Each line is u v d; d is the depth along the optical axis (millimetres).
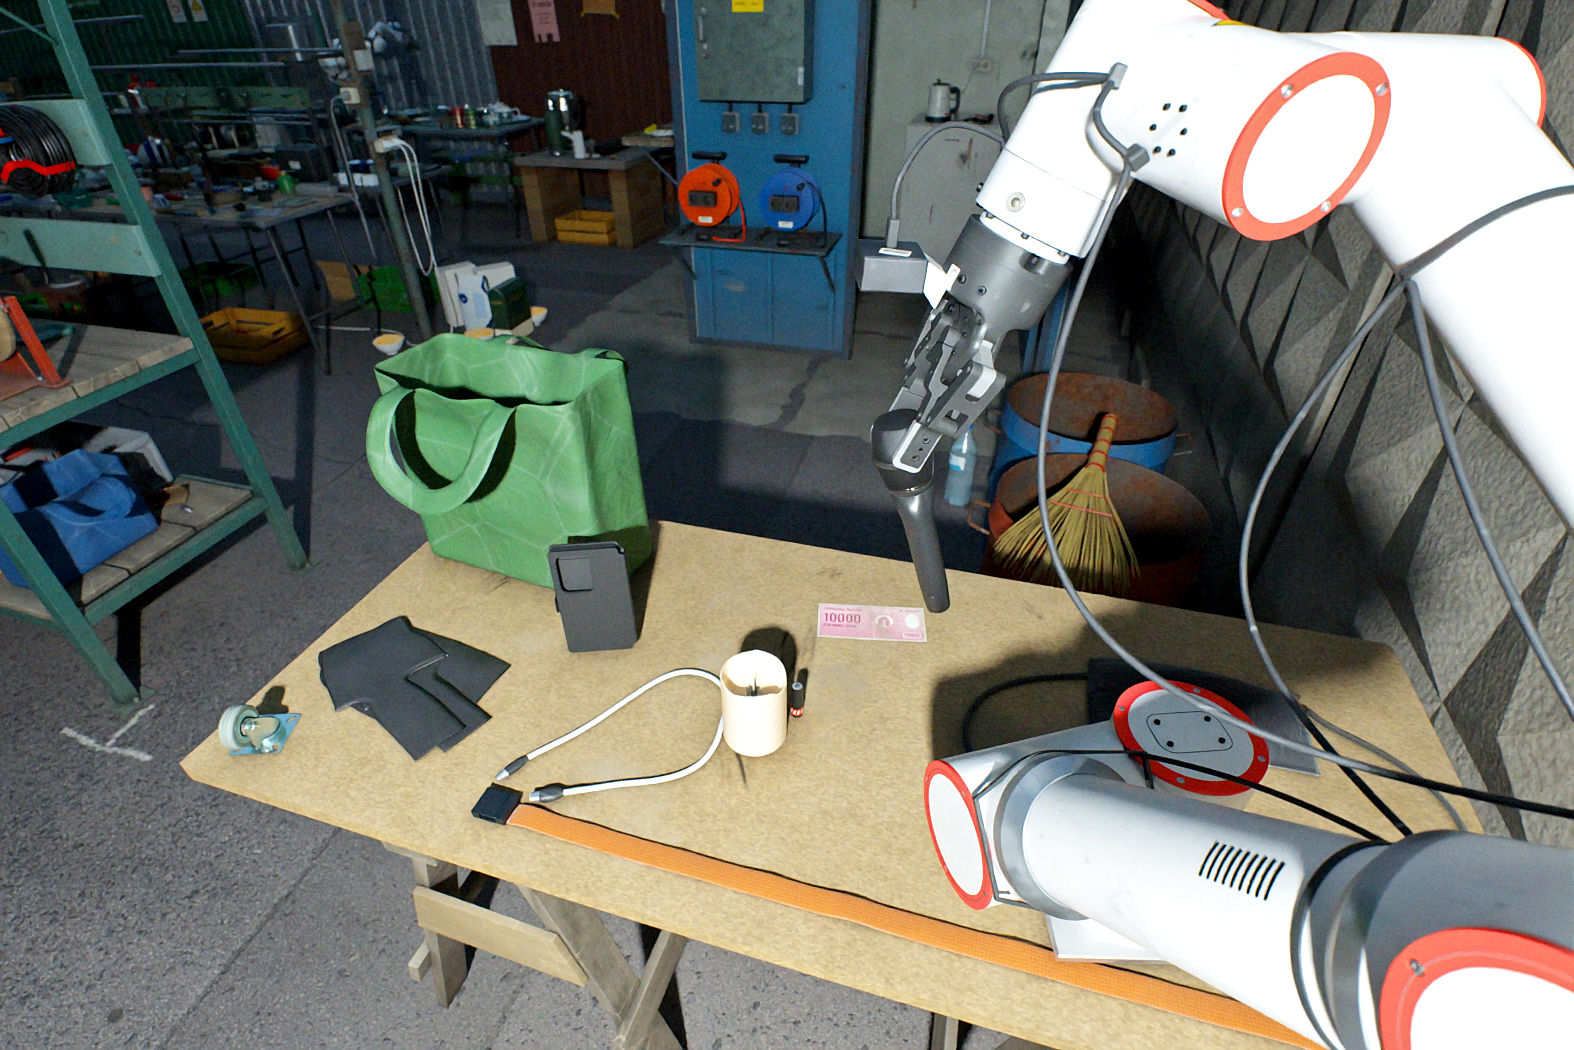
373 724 917
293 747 889
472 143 6473
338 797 833
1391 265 380
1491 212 328
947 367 520
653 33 5586
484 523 1093
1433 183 346
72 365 1788
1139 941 422
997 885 558
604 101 5980
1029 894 527
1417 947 238
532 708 937
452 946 1235
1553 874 240
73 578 1869
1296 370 1612
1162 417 2181
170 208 3351
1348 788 831
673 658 1006
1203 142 341
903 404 589
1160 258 3212
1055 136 432
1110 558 1521
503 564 1132
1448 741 972
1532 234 319
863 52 2951
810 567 1162
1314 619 1372
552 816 808
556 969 1027
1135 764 595
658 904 733
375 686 960
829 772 857
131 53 6940
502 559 1127
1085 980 669
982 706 934
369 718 924
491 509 1060
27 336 1619
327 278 4465
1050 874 496
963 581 1132
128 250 1801
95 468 1997
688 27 3082
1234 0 2644
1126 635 1034
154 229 1802
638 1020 1116
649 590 1121
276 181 3815
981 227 474
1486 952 216
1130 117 382
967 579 1135
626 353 3796
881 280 488
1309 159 337
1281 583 1524
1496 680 884
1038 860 508
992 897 565
